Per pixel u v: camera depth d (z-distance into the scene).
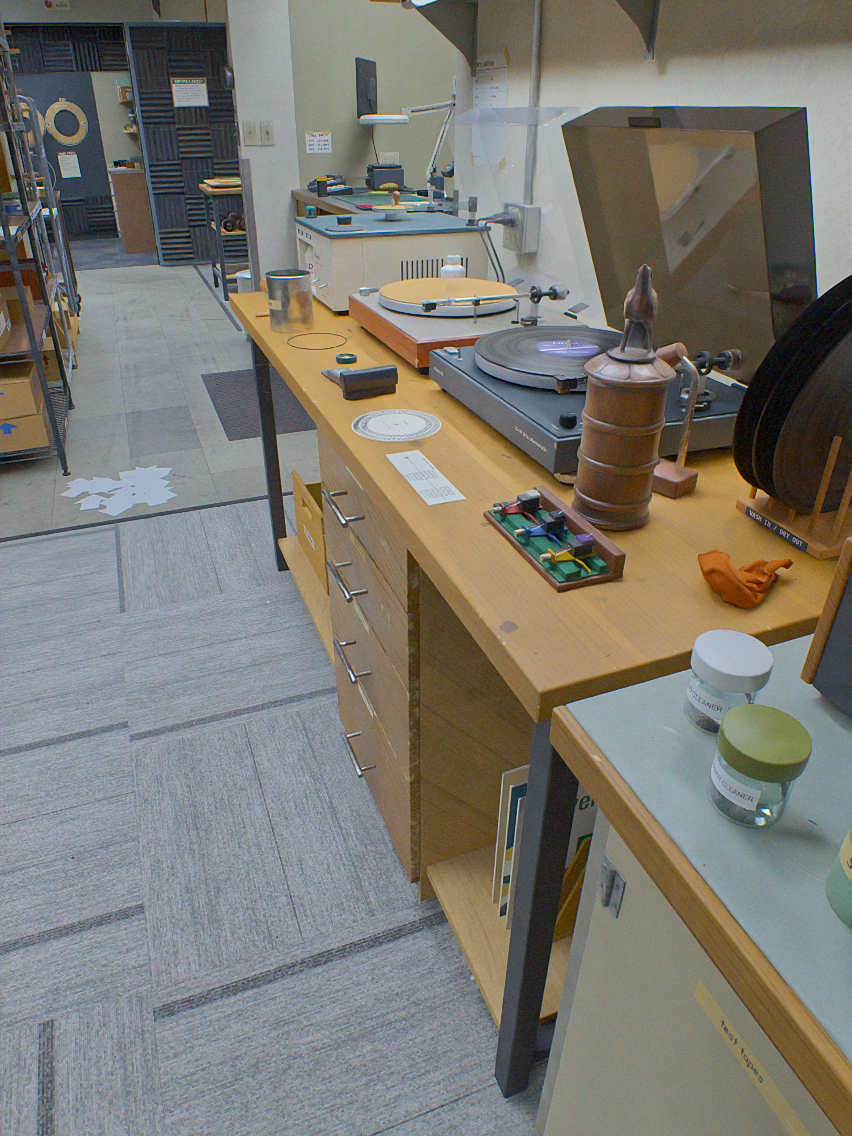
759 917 0.454
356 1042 1.196
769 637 0.720
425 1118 1.100
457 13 1.766
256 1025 1.217
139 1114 1.097
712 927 0.460
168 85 6.590
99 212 9.010
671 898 0.499
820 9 0.974
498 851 1.193
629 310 0.770
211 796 1.637
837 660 0.586
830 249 1.044
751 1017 0.472
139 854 1.504
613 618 0.728
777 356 0.771
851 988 0.414
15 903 1.402
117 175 7.736
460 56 1.953
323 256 1.778
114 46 8.259
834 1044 0.388
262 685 1.958
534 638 0.700
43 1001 1.242
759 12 1.066
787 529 0.858
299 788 1.660
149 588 2.353
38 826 1.559
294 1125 1.089
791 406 0.784
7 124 3.083
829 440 0.796
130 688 1.944
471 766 1.255
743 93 1.127
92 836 1.540
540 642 0.695
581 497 0.880
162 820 1.579
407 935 1.359
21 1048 1.174
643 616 0.731
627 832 0.539
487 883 1.316
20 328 3.127
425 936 1.358
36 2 6.041
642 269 0.747
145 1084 1.134
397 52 3.910
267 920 1.383
